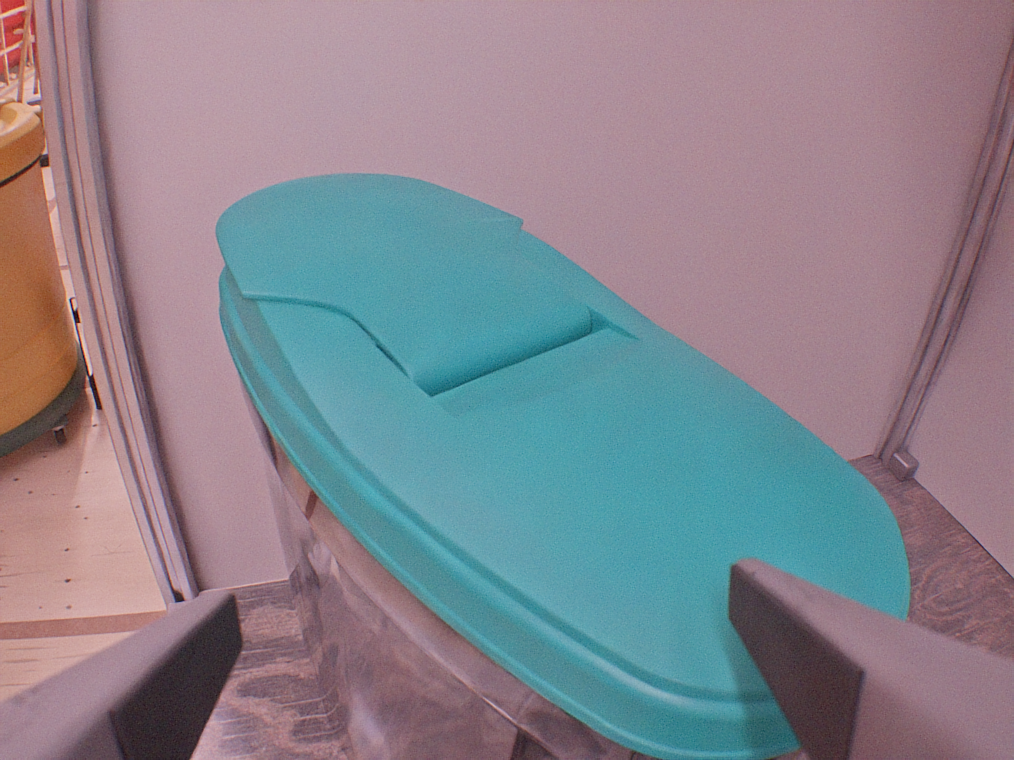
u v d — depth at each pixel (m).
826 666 0.078
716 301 0.447
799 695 0.086
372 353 0.195
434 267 0.222
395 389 0.185
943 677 0.063
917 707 0.060
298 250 0.227
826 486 0.163
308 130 0.313
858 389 0.549
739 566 0.113
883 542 0.153
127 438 0.349
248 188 0.318
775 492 0.157
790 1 0.347
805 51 0.367
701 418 0.177
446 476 0.164
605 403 0.178
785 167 0.407
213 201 0.316
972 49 0.400
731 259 0.432
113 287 0.301
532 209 0.372
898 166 0.435
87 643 1.295
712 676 0.126
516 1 0.309
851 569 0.144
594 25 0.326
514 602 0.143
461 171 0.348
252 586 0.453
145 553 1.517
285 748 0.360
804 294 0.470
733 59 0.358
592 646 0.134
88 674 0.077
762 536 0.146
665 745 0.131
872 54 0.381
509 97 0.334
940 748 0.055
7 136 1.357
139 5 0.257
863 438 0.590
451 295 0.211
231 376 0.368
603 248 0.399
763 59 0.363
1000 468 0.493
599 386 0.184
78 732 0.064
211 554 0.429
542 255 0.252
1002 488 0.492
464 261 0.228
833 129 0.402
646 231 0.402
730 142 0.386
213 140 0.301
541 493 0.157
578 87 0.342
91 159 0.268
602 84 0.345
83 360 1.894
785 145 0.398
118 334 0.314
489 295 0.215
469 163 0.347
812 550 0.145
